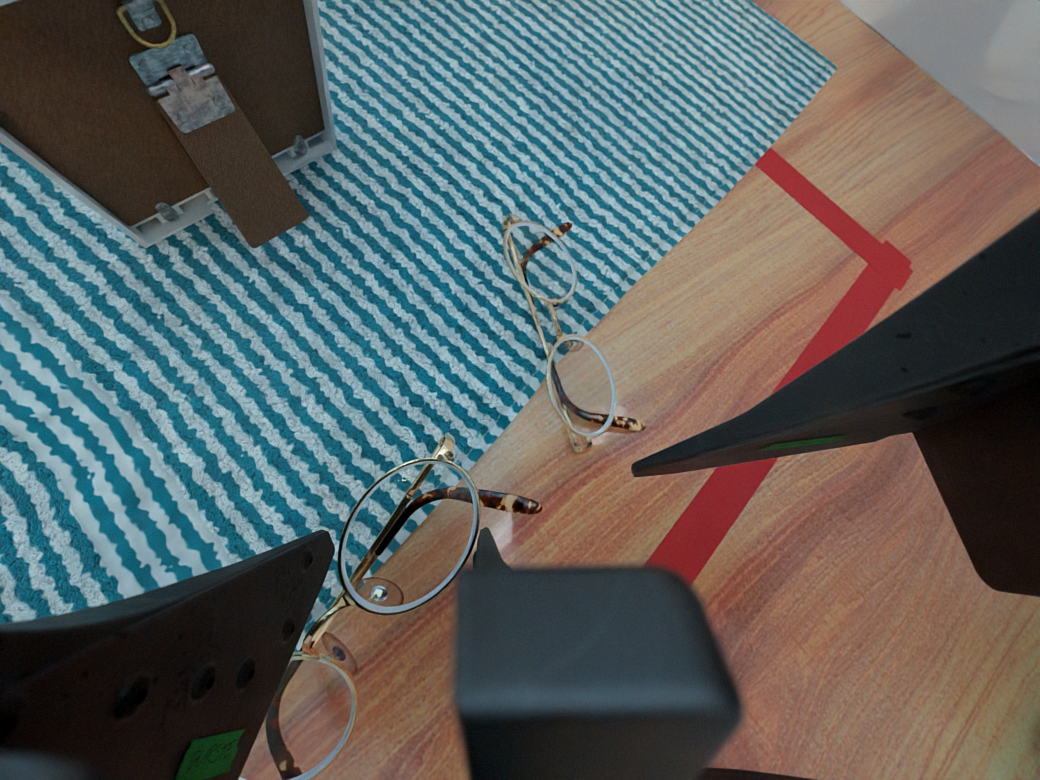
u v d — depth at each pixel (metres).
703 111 0.292
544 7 0.296
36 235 0.194
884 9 0.351
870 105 0.332
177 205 0.197
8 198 0.196
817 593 0.211
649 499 0.211
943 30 0.336
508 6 0.290
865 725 0.197
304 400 0.193
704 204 0.268
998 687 0.213
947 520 0.236
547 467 0.207
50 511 0.165
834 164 0.305
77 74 0.125
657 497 0.212
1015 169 0.340
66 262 0.193
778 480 0.225
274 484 0.181
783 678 0.197
